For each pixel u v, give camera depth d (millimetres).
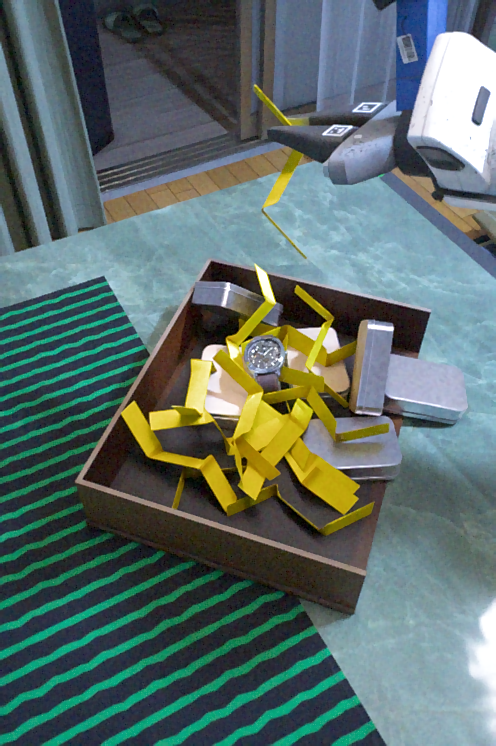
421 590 637
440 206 2279
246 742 553
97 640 605
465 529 678
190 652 599
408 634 610
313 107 2538
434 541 669
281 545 580
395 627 614
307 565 584
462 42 385
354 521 668
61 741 553
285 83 2419
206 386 693
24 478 714
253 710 568
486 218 2035
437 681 584
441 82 385
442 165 420
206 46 3049
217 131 2583
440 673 589
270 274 807
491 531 677
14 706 570
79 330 854
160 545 653
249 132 2515
